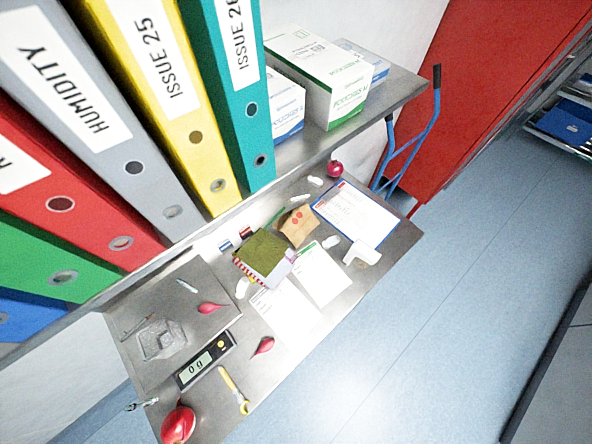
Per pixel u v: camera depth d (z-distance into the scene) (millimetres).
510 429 1261
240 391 661
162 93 200
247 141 303
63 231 223
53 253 231
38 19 133
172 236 329
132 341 671
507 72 906
